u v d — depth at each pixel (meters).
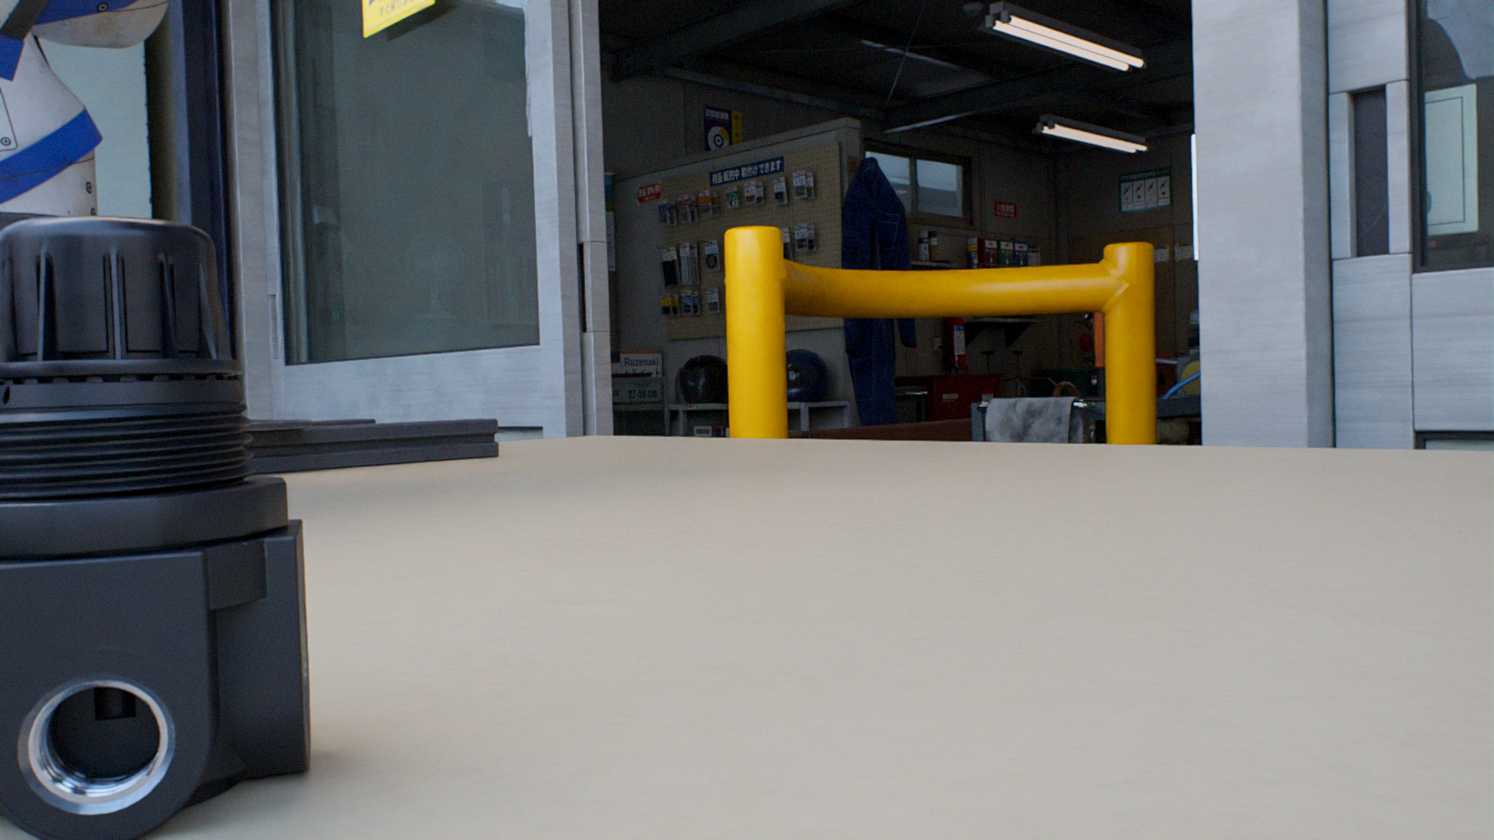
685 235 5.876
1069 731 0.168
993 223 8.755
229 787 0.153
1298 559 0.310
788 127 7.252
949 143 8.385
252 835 0.138
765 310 1.594
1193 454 0.709
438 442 0.901
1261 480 0.531
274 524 0.154
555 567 0.339
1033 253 9.120
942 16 6.211
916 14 6.162
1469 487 0.473
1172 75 7.618
